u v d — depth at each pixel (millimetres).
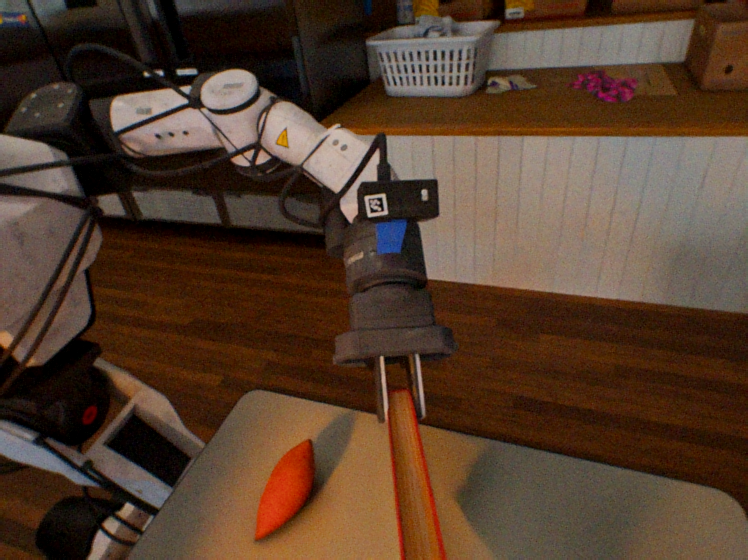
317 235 2820
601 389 1673
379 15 3326
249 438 765
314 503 662
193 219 2801
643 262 1918
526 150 1811
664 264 1894
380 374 451
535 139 1776
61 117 644
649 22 2203
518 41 2422
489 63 2531
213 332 2175
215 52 2085
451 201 2044
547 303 2084
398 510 334
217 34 2033
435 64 2189
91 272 2754
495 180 1922
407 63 2172
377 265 469
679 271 1891
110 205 2974
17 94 2632
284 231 2610
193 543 635
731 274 1830
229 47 2049
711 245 1791
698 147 1615
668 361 1744
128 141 681
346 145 521
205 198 2674
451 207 2061
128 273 2698
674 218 1778
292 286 2410
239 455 740
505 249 2094
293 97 2087
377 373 451
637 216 1822
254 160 601
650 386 1661
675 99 1819
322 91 2227
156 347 2132
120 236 3100
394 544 605
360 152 510
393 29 2390
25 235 554
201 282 2535
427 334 459
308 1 2024
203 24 2028
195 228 3076
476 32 2282
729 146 1584
